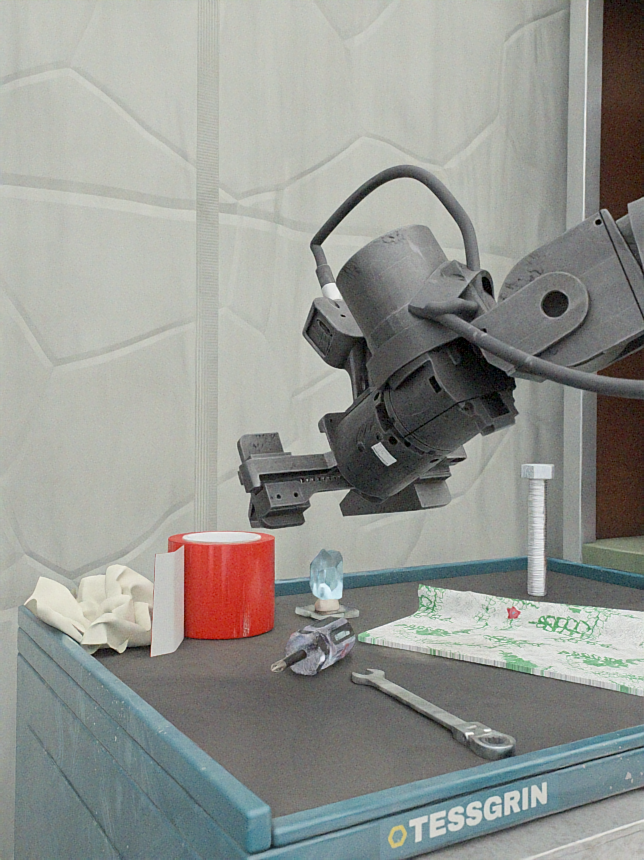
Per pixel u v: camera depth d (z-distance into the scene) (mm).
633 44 1180
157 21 911
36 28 848
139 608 673
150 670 600
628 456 1186
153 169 911
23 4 844
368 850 379
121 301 888
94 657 633
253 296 969
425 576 957
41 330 858
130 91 893
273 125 989
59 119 857
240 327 959
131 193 894
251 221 967
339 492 1044
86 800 553
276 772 426
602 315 405
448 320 422
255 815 351
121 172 887
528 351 414
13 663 862
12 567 860
